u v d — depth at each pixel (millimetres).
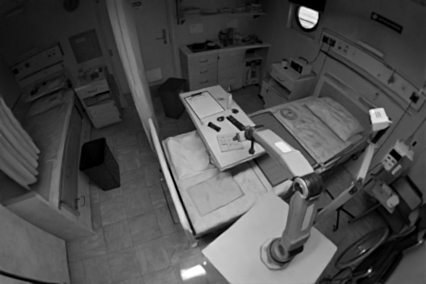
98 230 1613
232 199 1216
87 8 1693
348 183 1978
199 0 2238
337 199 621
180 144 1542
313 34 2023
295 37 2234
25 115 1891
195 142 1561
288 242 580
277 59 2749
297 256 797
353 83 1696
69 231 1341
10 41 1347
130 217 1743
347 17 1429
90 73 2170
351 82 1716
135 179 2056
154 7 2078
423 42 800
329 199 1855
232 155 1148
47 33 1617
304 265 761
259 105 2996
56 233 1279
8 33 1262
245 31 2885
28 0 1153
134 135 2535
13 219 830
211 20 2533
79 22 1762
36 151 1099
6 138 765
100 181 1765
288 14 2154
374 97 1461
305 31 2113
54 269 1029
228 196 1235
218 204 1200
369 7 1147
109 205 1817
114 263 1407
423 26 732
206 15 2264
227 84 3005
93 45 2007
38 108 1821
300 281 707
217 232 1512
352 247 1404
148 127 1664
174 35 2487
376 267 746
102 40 2077
